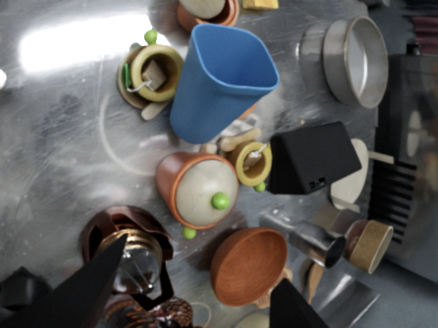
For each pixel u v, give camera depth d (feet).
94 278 0.185
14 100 0.642
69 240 0.826
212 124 0.711
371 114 1.663
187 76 0.631
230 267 1.212
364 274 2.404
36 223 0.752
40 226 0.761
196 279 1.159
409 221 1.884
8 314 0.454
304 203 1.438
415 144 1.710
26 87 0.654
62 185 0.782
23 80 0.643
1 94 0.612
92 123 0.796
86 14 0.695
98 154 0.828
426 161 1.648
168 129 0.938
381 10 4.827
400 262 2.014
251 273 1.237
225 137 1.012
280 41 1.109
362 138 1.648
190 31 0.868
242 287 1.193
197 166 0.767
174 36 0.867
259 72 0.686
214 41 0.669
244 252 1.236
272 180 1.240
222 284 1.145
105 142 0.832
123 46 0.787
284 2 1.074
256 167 1.088
